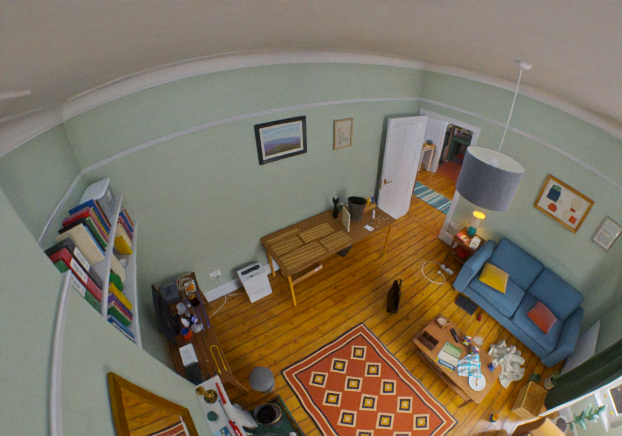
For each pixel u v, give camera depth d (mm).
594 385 1157
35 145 678
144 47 494
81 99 1012
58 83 394
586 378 1270
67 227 868
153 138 1627
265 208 2821
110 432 366
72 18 121
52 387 252
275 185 2724
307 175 2924
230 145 2125
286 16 504
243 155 2271
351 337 2728
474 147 1103
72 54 240
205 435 952
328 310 3032
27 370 211
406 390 2204
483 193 986
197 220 2339
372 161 3486
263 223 2929
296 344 2654
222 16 404
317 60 2072
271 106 2138
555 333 2078
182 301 2225
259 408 1829
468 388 1817
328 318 2940
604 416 1007
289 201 2987
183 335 1859
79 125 1128
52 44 149
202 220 2378
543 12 169
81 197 1244
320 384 2283
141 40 397
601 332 1667
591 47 187
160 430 600
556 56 356
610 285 1718
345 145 2976
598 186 1644
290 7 409
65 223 901
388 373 2369
